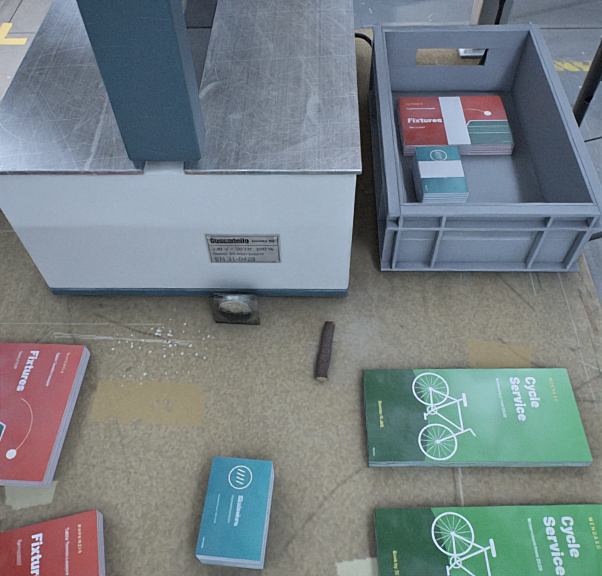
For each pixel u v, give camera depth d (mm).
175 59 443
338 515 548
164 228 585
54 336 668
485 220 642
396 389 605
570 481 562
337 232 585
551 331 659
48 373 621
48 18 668
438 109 844
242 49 624
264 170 516
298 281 652
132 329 672
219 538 504
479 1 925
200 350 654
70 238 601
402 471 570
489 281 701
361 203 780
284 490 562
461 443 570
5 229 766
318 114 558
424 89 894
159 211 566
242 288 668
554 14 2654
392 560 510
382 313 678
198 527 544
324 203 552
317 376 620
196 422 604
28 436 580
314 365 640
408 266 696
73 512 554
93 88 589
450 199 730
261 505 519
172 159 523
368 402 597
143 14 415
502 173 790
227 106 568
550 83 743
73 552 516
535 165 788
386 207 656
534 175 787
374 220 762
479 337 656
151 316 682
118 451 588
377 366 638
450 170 744
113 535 541
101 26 423
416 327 666
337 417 604
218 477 534
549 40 2535
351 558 526
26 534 525
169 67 449
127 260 628
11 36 2641
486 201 761
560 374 611
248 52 620
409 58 852
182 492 563
